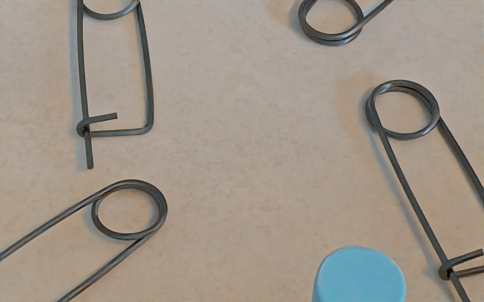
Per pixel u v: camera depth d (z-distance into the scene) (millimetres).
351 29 447
